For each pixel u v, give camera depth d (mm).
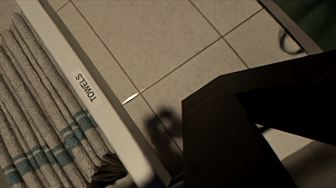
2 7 807
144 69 638
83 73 334
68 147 378
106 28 680
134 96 644
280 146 249
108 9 680
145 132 629
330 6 364
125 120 366
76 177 364
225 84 54
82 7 708
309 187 246
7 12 799
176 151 600
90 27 696
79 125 357
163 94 618
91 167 343
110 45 673
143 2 647
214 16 583
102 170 387
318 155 329
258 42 546
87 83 331
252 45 550
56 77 370
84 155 347
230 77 56
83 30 703
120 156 311
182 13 611
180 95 604
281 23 529
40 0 419
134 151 305
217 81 59
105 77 674
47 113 391
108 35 677
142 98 636
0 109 410
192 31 600
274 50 533
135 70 646
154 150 619
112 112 317
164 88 618
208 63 584
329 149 320
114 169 417
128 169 306
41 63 378
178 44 611
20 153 383
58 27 369
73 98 364
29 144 378
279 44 529
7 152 404
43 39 358
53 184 357
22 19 406
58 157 370
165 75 619
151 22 637
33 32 396
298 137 243
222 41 574
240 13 562
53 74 371
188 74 599
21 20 403
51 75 371
